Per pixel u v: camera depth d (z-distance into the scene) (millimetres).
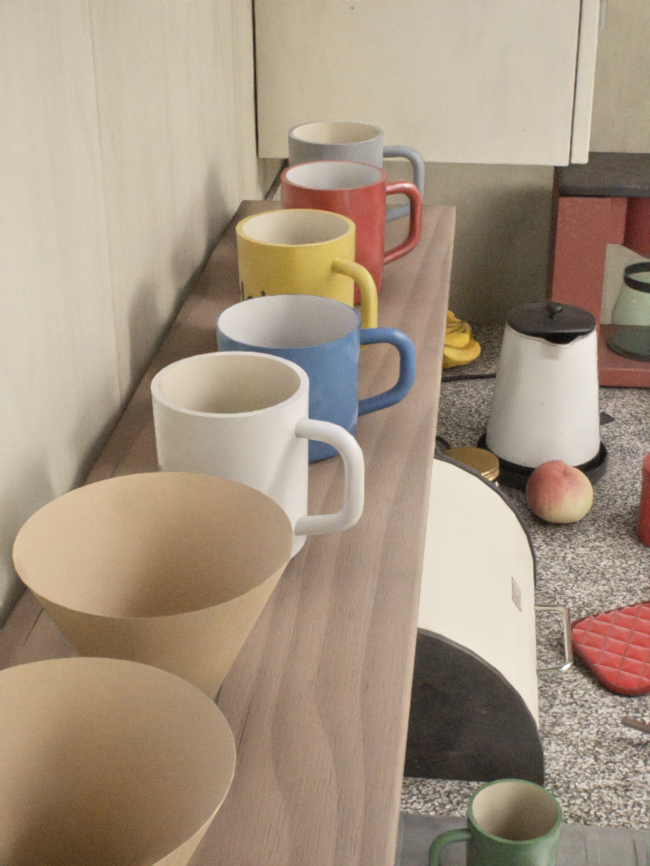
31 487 736
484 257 2377
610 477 1880
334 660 643
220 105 1214
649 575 1659
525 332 1783
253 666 639
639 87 2218
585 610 1593
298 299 851
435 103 1369
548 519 1753
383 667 638
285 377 720
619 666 1473
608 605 1602
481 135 1378
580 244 2035
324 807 554
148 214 969
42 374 746
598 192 1997
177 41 1033
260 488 683
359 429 858
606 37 2188
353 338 798
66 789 492
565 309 1833
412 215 1067
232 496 608
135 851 488
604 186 1993
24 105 696
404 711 610
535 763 1312
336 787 565
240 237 904
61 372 780
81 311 814
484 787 1184
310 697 618
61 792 492
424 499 779
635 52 2194
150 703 486
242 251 906
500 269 2383
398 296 1062
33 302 725
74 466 815
